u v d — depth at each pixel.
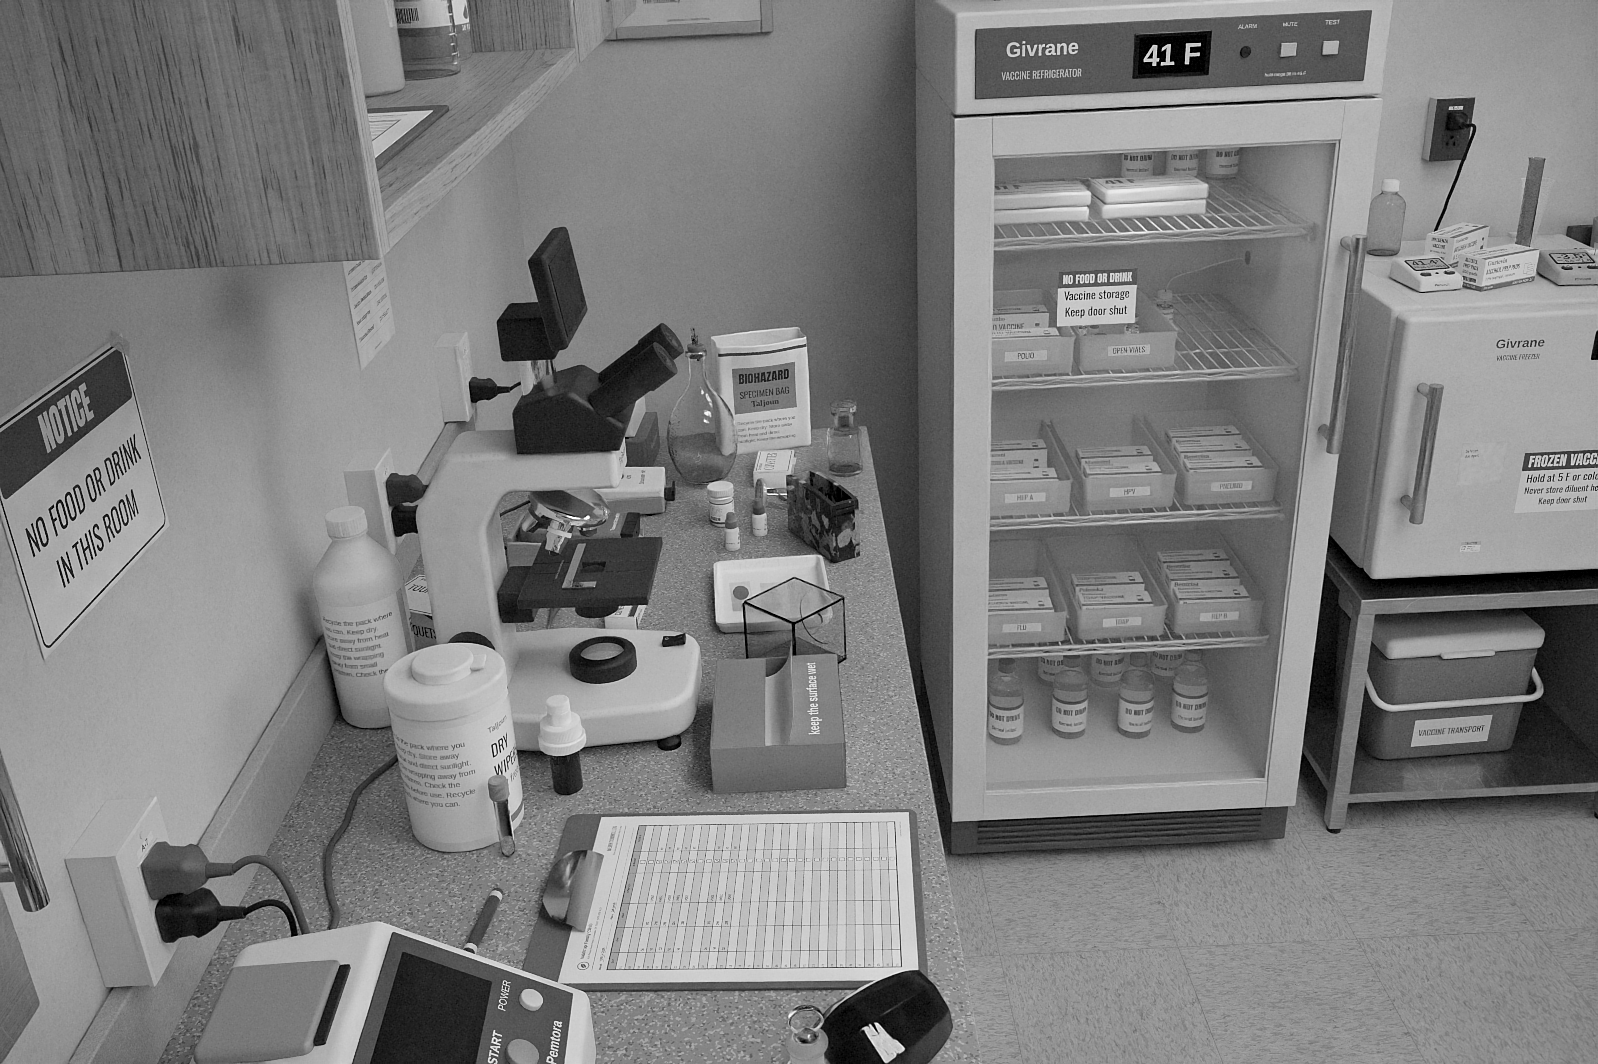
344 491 1.604
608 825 1.289
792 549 1.813
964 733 2.505
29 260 0.650
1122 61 2.038
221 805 1.220
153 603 1.118
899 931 1.143
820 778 1.327
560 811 1.319
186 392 1.198
